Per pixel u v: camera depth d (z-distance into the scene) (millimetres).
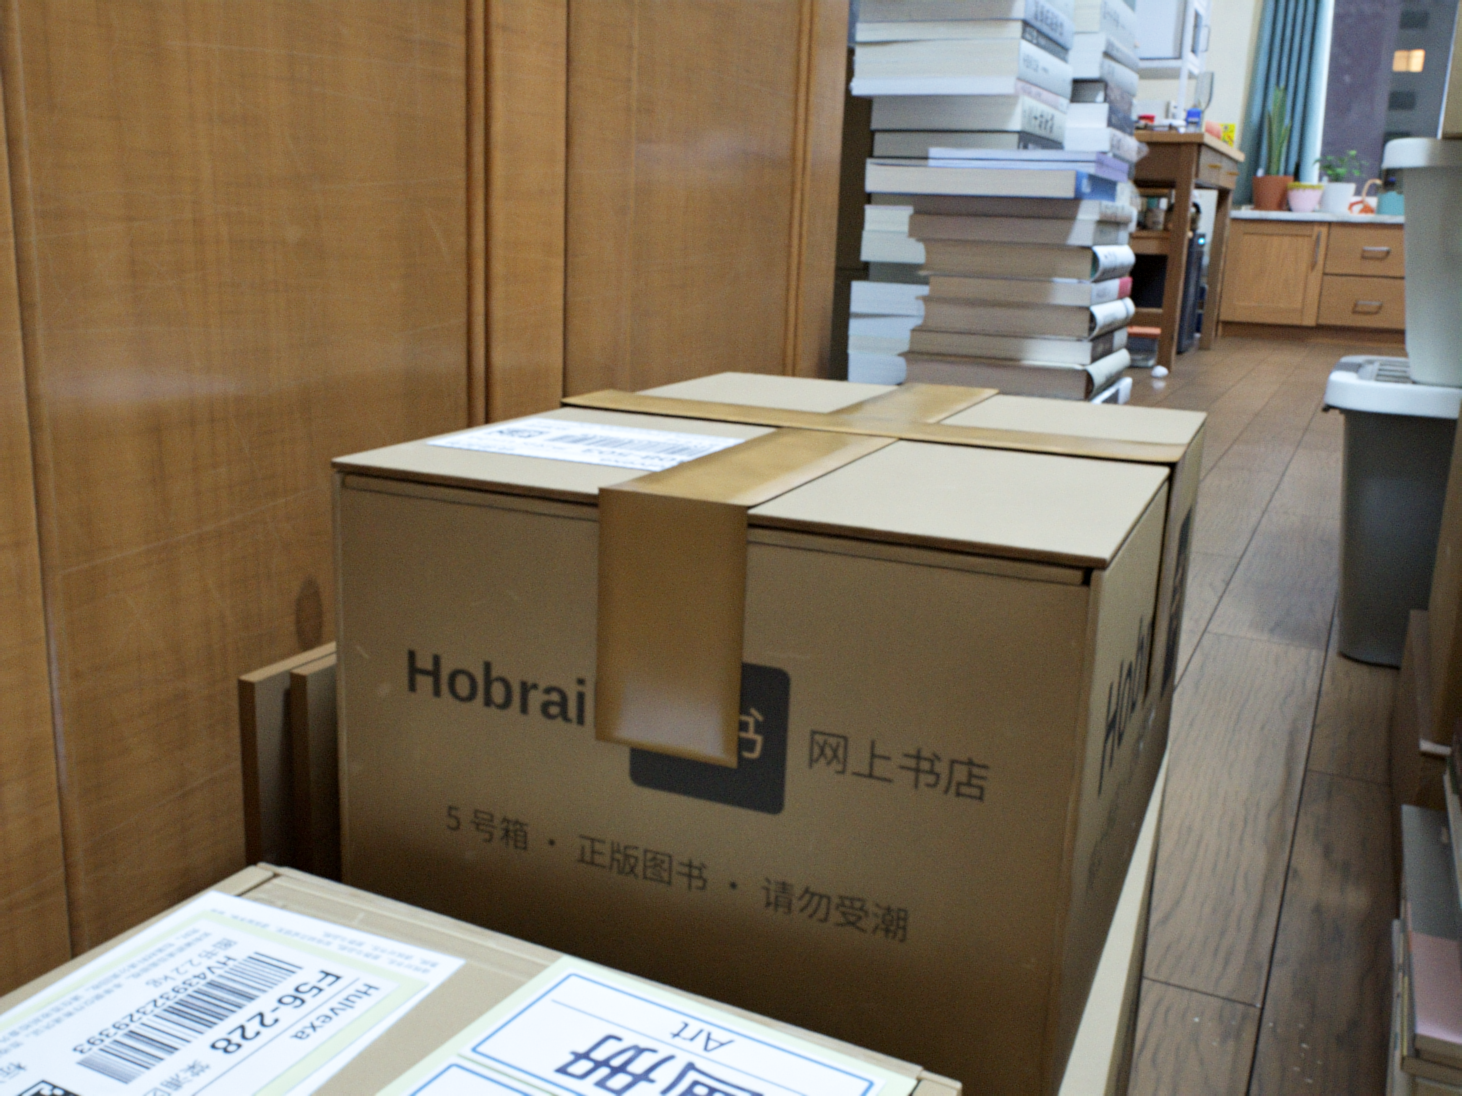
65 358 437
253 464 517
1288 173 6270
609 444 496
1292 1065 744
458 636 443
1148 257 5134
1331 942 877
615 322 730
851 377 1229
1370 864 989
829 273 996
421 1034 370
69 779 454
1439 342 1367
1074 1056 435
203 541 500
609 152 701
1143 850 582
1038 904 382
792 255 944
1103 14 1276
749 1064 359
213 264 487
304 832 507
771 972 421
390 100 559
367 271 560
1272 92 6233
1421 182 1343
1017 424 591
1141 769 553
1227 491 2421
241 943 406
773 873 414
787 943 417
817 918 411
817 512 396
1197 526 2119
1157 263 5124
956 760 384
